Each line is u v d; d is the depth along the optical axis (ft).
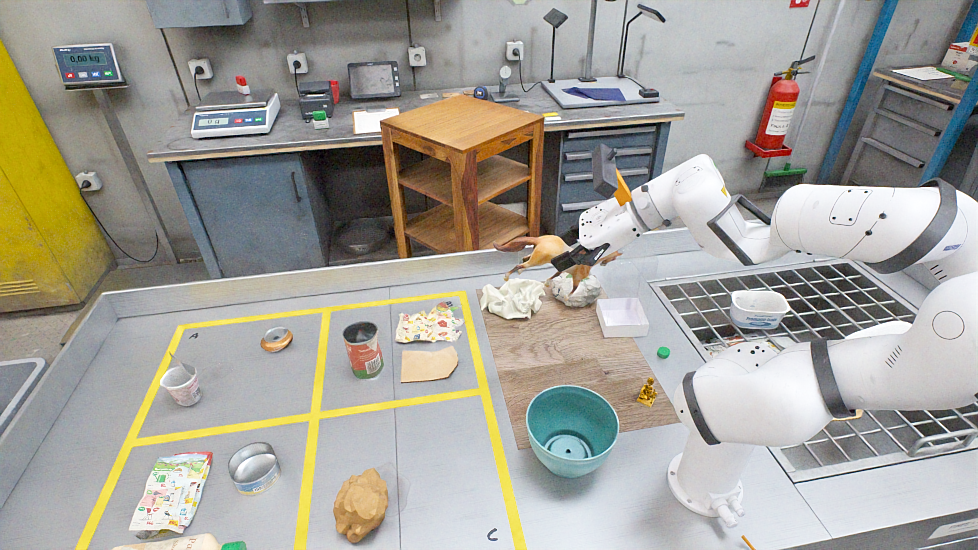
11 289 8.522
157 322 4.293
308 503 2.973
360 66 8.622
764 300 4.247
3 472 3.012
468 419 3.443
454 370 3.807
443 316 4.226
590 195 9.039
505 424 3.406
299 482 3.083
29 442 3.230
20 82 8.093
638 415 3.447
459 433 3.353
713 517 2.875
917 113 9.910
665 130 8.480
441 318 4.210
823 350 2.058
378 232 9.991
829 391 1.941
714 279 4.690
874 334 3.996
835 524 2.834
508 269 4.782
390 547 2.764
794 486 3.022
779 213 2.131
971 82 8.515
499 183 6.628
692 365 3.816
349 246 9.278
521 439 3.305
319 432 3.374
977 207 1.866
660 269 4.814
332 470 3.146
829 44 10.023
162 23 7.377
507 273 3.273
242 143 7.343
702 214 2.497
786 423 1.971
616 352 3.931
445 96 8.977
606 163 2.772
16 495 3.039
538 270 4.827
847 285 5.000
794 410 1.944
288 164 7.755
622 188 2.830
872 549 3.000
